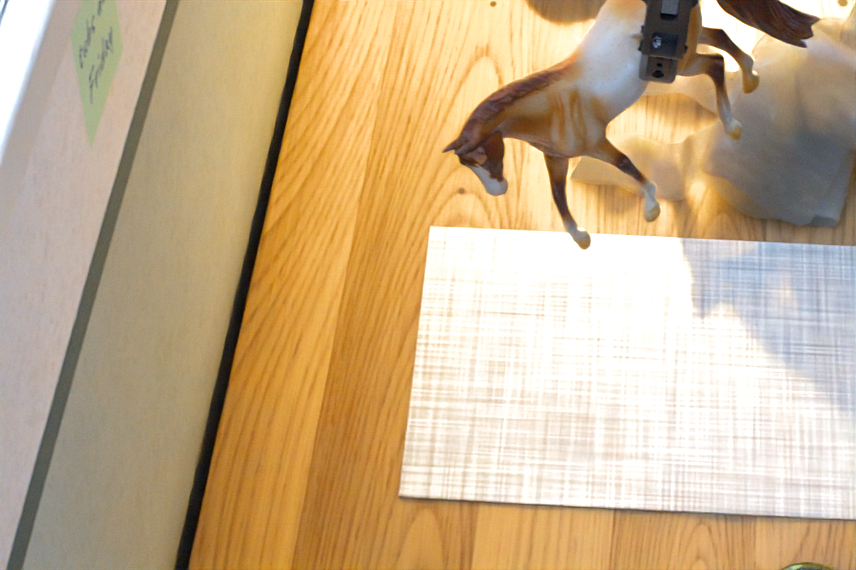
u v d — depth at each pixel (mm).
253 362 1482
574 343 1481
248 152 1551
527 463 1420
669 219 1550
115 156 1176
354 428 1444
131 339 1242
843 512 1386
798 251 1526
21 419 1032
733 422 1434
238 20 1479
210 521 1401
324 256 1540
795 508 1389
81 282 1125
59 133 1063
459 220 1557
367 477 1419
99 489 1190
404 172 1588
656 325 1488
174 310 1348
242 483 1419
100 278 1162
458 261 1531
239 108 1506
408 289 1518
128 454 1253
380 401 1458
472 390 1459
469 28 1681
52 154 1054
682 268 1519
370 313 1506
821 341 1474
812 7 1685
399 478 1418
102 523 1202
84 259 1128
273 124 1641
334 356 1483
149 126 1247
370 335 1493
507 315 1498
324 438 1440
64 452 1113
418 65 1657
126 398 1239
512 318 1497
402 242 1545
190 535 1442
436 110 1627
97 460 1182
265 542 1390
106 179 1161
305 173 1591
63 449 1110
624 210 1557
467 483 1411
